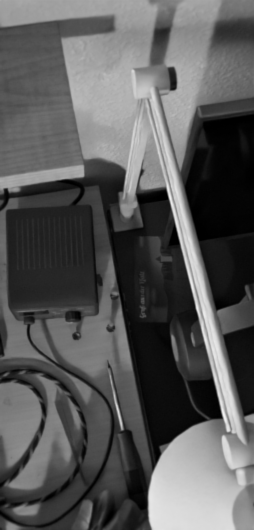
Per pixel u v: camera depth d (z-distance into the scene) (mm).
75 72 657
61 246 783
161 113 505
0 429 787
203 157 546
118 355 823
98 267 865
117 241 943
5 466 772
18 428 788
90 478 769
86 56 635
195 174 578
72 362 818
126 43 627
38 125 536
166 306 909
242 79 730
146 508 745
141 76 519
